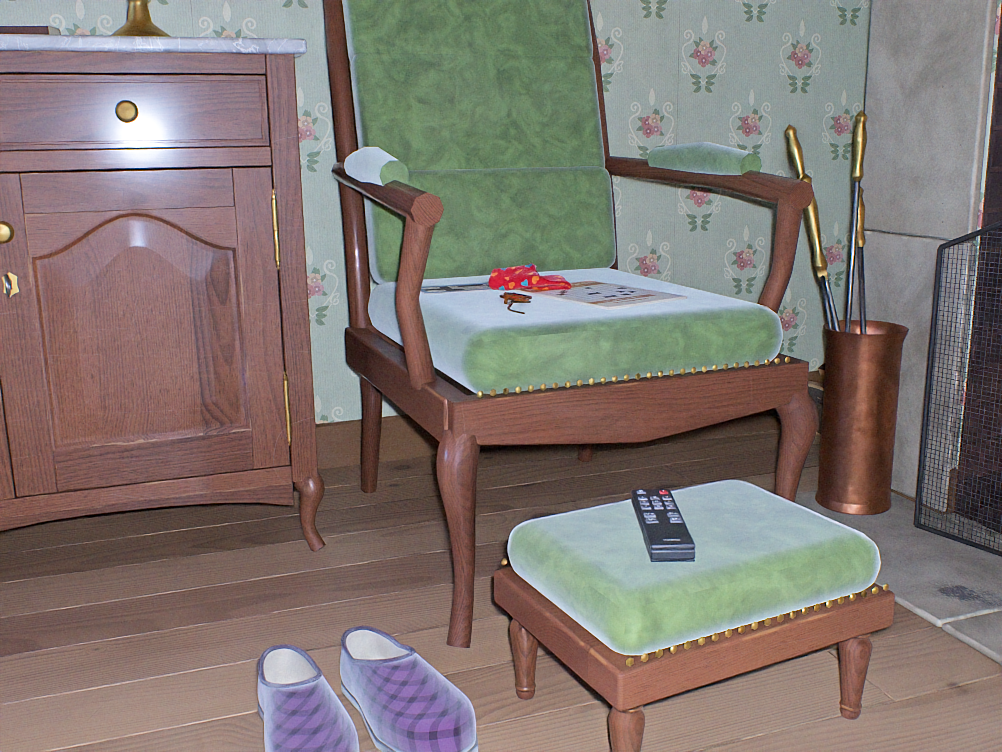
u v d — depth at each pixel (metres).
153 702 1.273
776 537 1.160
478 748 1.170
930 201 1.799
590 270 1.930
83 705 1.268
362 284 1.852
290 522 1.874
